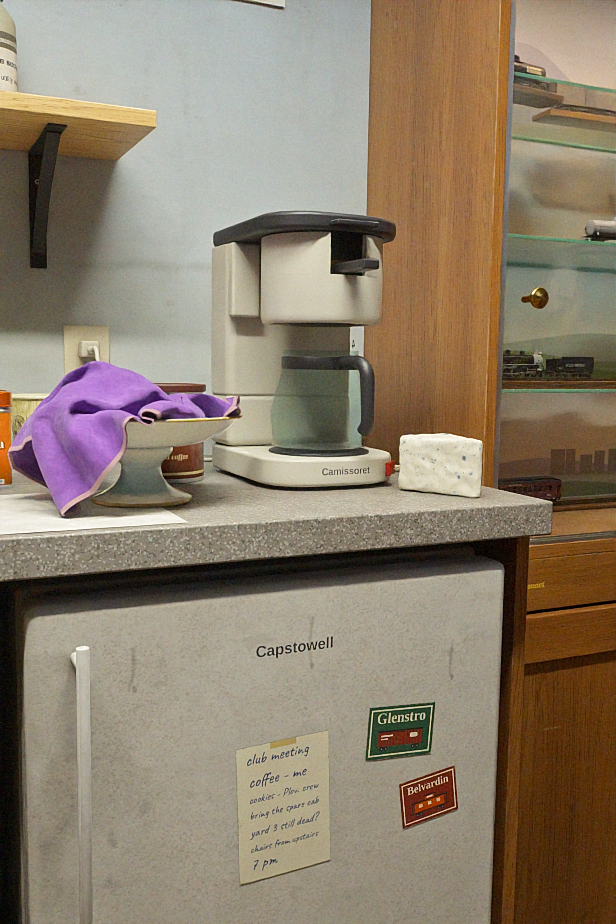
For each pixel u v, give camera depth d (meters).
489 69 1.236
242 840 0.932
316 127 1.515
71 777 0.849
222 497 1.038
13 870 0.971
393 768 1.003
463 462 1.064
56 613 0.828
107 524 0.857
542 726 1.363
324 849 0.976
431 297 1.387
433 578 0.999
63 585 0.892
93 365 0.966
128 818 0.878
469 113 1.282
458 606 1.017
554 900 1.411
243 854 0.935
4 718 1.006
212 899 0.926
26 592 0.877
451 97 1.321
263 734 0.930
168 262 1.433
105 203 1.383
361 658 0.970
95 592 0.877
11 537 0.795
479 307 1.275
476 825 1.061
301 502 1.011
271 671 0.926
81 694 0.801
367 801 0.993
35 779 0.837
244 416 1.225
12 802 0.958
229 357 1.212
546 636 1.337
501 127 1.232
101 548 0.828
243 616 0.906
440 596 1.005
